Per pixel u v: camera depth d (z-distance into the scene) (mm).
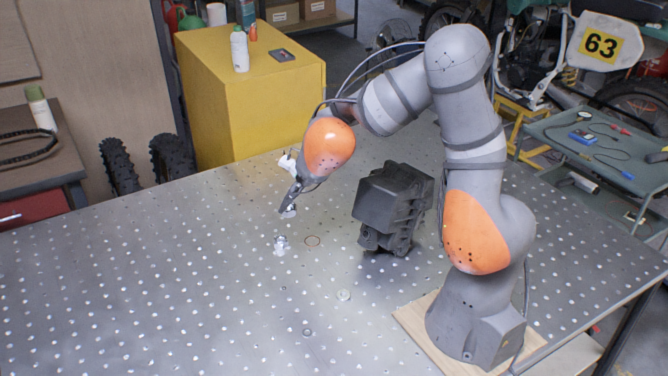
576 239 1733
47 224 1763
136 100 2575
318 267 1610
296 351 1357
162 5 2817
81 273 1578
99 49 2357
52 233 1726
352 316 1454
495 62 3201
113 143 2285
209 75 2160
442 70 1016
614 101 2649
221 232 1739
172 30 2801
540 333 1415
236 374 1300
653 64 4238
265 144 2281
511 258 1136
